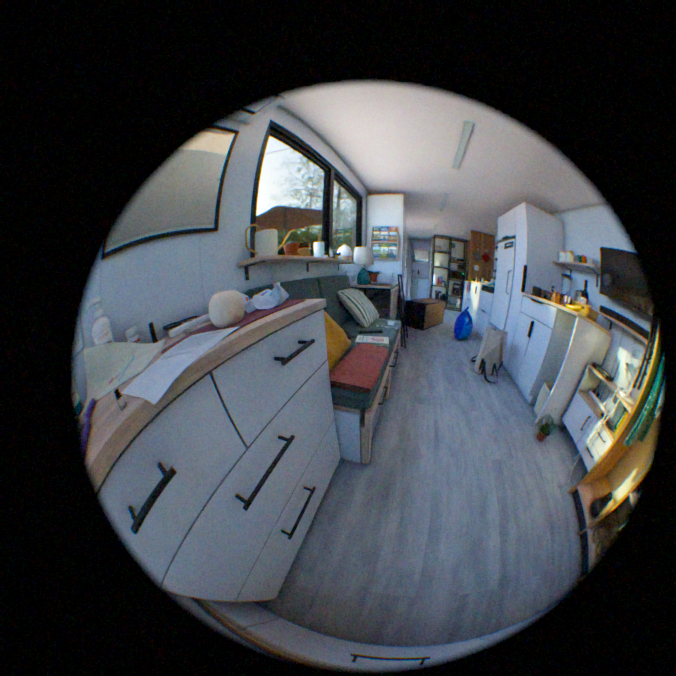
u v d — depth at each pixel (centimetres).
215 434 21.3
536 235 95.0
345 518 66.5
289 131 28.6
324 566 45.7
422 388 153.4
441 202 180.0
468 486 76.7
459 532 56.3
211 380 20.5
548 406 97.2
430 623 19.2
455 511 66.1
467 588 30.9
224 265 49.4
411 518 66.0
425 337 263.6
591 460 47.8
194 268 36.9
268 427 34.6
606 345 54.8
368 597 34.1
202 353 18.4
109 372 10.6
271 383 34.6
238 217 44.4
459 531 56.8
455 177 101.3
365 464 92.8
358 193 149.4
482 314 261.6
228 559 16.6
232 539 20.0
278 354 35.6
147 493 7.2
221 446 22.3
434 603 28.3
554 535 33.8
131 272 13.1
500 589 23.8
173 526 9.1
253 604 18.1
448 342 250.6
